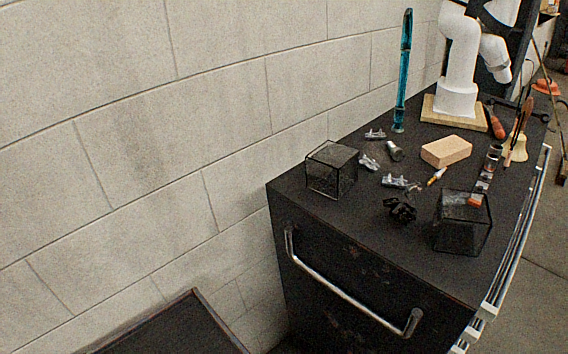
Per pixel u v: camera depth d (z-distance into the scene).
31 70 0.340
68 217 0.454
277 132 0.772
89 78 0.414
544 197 1.977
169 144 0.568
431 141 0.771
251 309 0.978
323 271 0.624
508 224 0.506
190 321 0.548
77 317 0.511
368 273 0.513
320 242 0.581
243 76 0.637
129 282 0.594
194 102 0.576
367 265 0.505
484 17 0.782
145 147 0.532
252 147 0.730
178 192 0.621
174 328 0.532
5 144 0.340
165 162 0.574
